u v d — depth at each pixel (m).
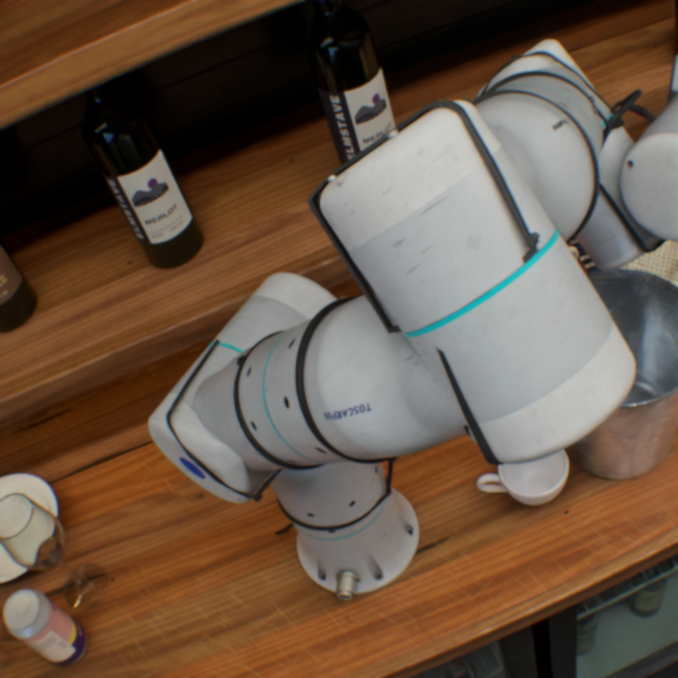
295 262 0.956
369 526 0.981
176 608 1.093
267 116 1.144
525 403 0.431
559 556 1.022
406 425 0.508
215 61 1.063
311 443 0.574
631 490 1.053
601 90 1.033
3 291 0.955
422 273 0.423
